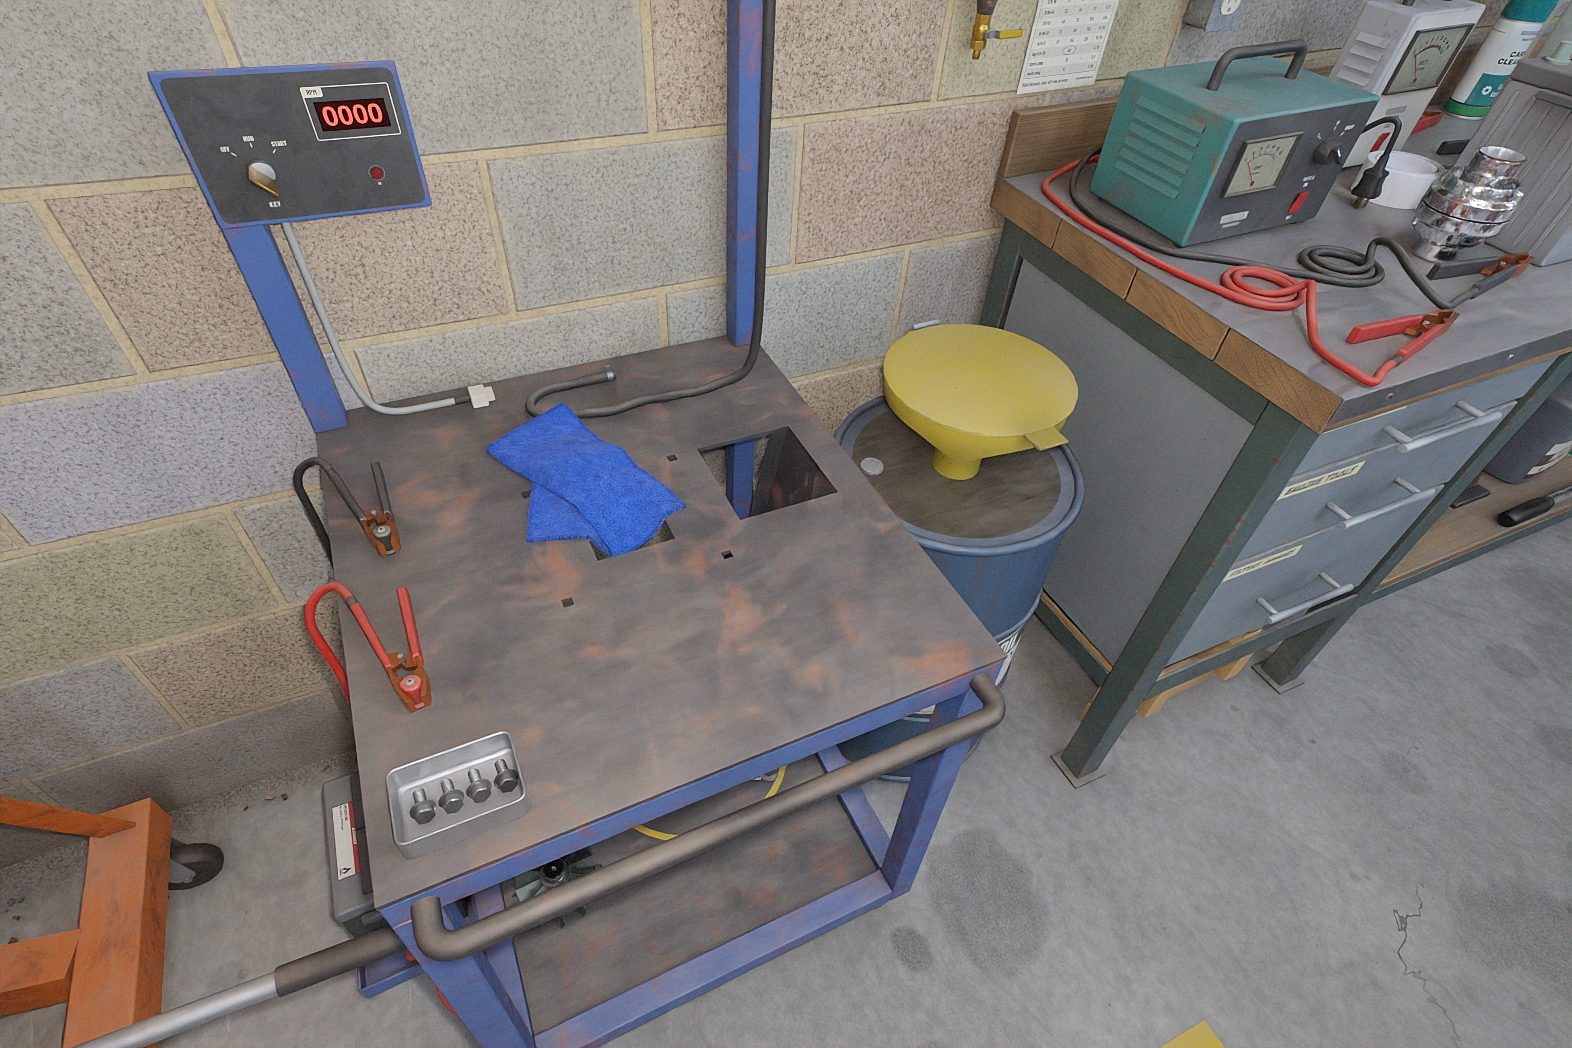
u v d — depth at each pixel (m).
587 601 0.853
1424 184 1.202
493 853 0.665
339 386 1.036
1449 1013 1.299
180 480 1.032
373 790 0.698
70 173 0.794
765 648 0.823
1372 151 1.305
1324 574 1.337
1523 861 1.481
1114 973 1.306
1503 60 1.455
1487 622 1.876
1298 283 0.999
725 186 1.079
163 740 1.297
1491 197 1.030
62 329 0.875
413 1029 1.202
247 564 1.150
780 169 1.097
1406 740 1.643
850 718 0.773
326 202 0.852
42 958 1.073
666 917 1.197
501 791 0.688
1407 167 1.262
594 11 0.886
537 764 0.721
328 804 1.139
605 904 1.206
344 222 0.917
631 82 0.948
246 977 1.240
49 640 1.103
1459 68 1.534
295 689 1.342
